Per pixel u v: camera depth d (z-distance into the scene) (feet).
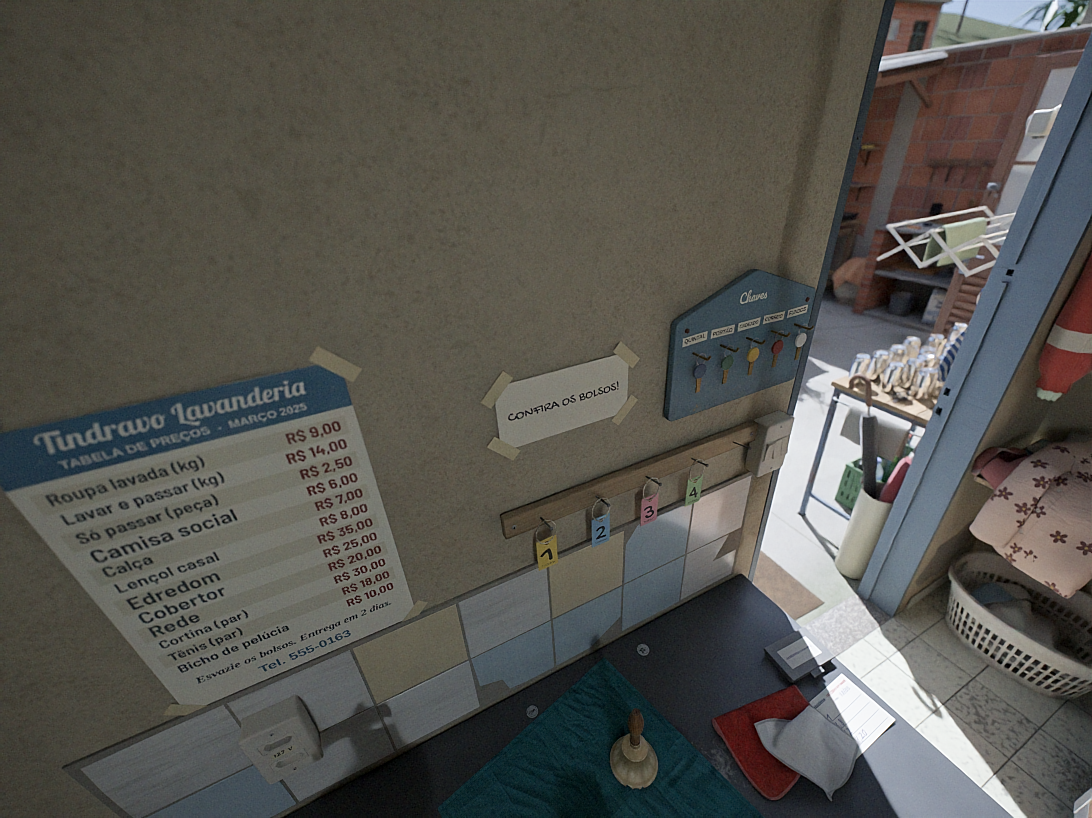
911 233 14.523
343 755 2.545
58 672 1.681
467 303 1.784
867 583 6.737
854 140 2.316
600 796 2.555
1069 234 4.036
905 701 5.600
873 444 6.393
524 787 2.609
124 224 1.253
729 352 2.506
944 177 14.912
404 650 2.407
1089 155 3.817
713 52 1.791
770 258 2.406
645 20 1.630
